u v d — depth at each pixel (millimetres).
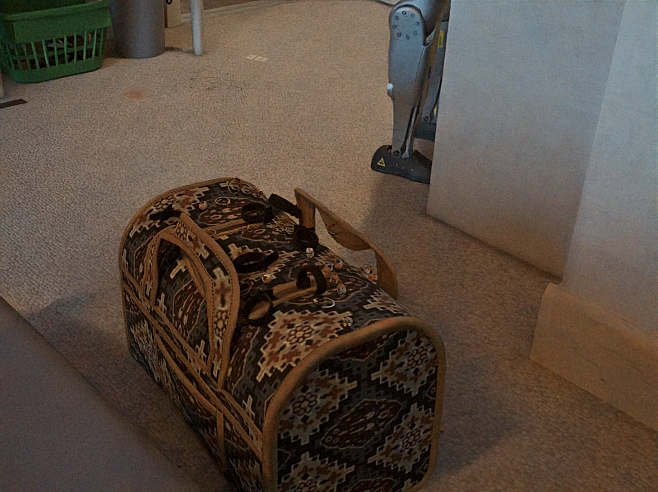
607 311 1217
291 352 888
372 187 1854
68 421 424
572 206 1479
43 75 2330
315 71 2531
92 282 1476
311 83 2435
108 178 1837
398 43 1753
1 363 462
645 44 1045
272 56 2640
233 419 949
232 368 933
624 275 1178
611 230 1169
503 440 1172
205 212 1145
